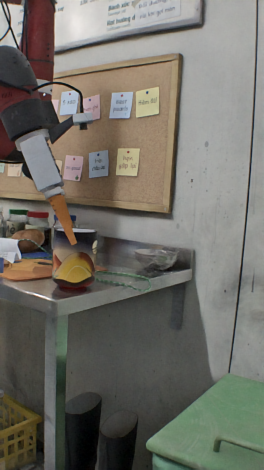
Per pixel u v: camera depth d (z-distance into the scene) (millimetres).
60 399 740
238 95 970
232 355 1014
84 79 1239
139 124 1129
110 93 1182
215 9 986
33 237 1120
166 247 1095
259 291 967
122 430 1142
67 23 1274
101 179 1217
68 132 1286
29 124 715
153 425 1166
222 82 992
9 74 698
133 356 1196
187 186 1067
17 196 1438
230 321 1014
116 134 1177
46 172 701
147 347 1165
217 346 1038
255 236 967
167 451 630
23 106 710
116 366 1235
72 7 1259
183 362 1098
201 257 1054
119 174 1174
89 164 1240
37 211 1288
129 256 1167
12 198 1481
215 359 1042
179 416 735
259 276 966
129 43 1148
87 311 1292
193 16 1012
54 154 1327
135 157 1140
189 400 1092
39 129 746
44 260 1024
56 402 732
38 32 969
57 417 739
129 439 1049
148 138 1114
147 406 1175
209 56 1007
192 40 1031
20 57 716
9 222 1318
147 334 1163
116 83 1168
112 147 1187
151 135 1108
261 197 954
